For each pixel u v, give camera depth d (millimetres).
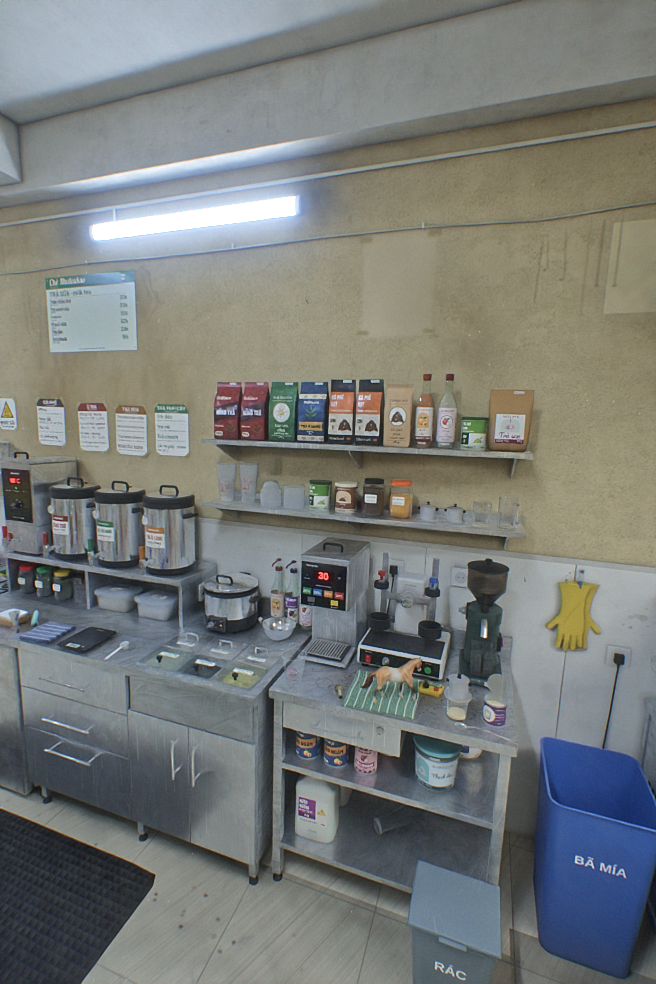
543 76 1612
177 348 2389
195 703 1791
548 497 1907
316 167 2027
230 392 2187
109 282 2464
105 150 2228
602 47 1547
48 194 2452
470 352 1927
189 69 1964
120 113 2174
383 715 1605
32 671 2075
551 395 1850
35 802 2240
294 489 2283
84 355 2594
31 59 1935
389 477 2116
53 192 2428
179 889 1846
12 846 2001
